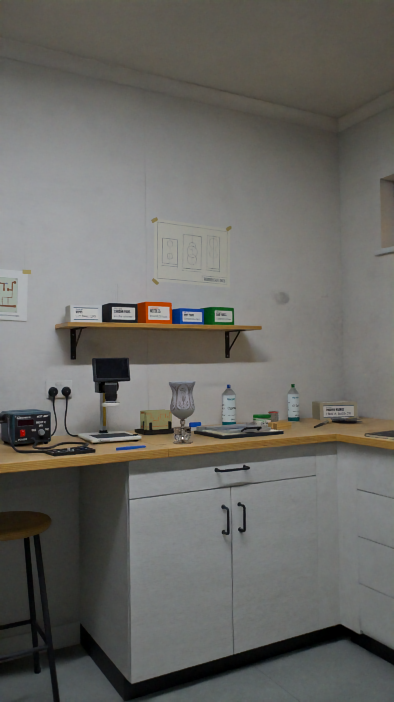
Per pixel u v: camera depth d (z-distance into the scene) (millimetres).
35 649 2078
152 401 2786
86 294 2647
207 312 2803
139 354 2761
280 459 2406
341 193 3365
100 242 2685
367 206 3190
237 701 2121
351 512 2473
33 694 2185
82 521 2547
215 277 2967
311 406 3235
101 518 2338
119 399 2708
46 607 2109
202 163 2951
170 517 2165
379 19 2360
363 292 3216
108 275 2699
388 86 2937
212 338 2950
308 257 3254
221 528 2266
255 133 3108
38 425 2277
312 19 2353
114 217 2721
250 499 2332
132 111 2778
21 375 2502
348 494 2488
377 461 2343
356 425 2806
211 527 2245
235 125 3050
